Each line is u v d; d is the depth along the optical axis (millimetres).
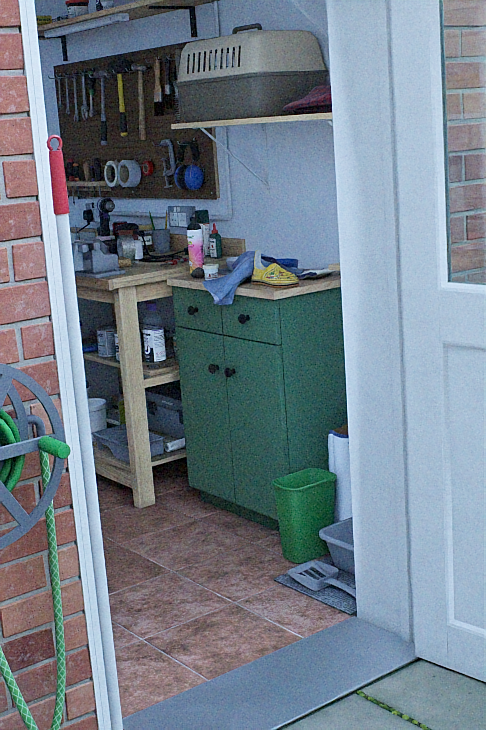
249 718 2545
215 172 4170
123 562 3534
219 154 4154
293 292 3428
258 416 3588
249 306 3511
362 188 2685
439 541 2637
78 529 2106
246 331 3550
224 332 3651
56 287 2005
